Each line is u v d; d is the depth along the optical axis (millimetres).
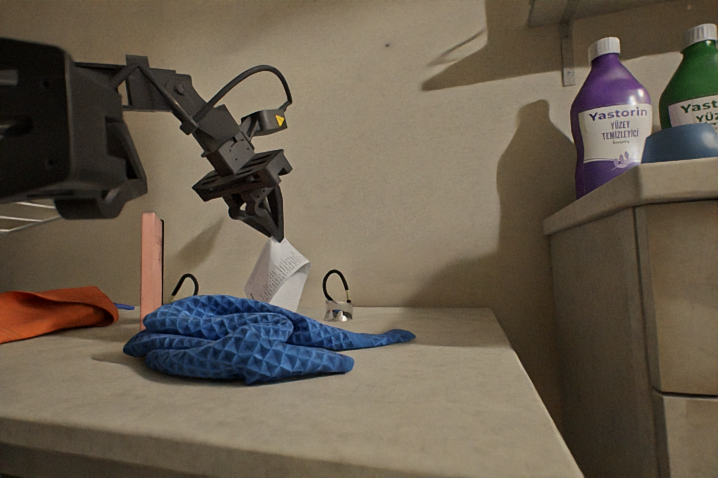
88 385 254
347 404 205
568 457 144
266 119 469
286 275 481
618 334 357
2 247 1049
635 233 313
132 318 632
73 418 197
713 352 276
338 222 755
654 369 292
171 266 871
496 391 220
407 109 728
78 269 958
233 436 170
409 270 706
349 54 772
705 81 497
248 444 164
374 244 729
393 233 720
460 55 704
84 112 119
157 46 929
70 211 157
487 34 692
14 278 1026
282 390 232
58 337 458
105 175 128
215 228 842
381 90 746
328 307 537
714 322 277
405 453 150
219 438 170
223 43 869
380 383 241
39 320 473
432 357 305
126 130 180
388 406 201
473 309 624
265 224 473
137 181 208
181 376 270
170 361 257
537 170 651
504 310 652
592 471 460
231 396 224
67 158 114
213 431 175
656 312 288
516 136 665
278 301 511
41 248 1003
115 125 169
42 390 246
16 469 260
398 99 735
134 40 953
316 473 153
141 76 355
